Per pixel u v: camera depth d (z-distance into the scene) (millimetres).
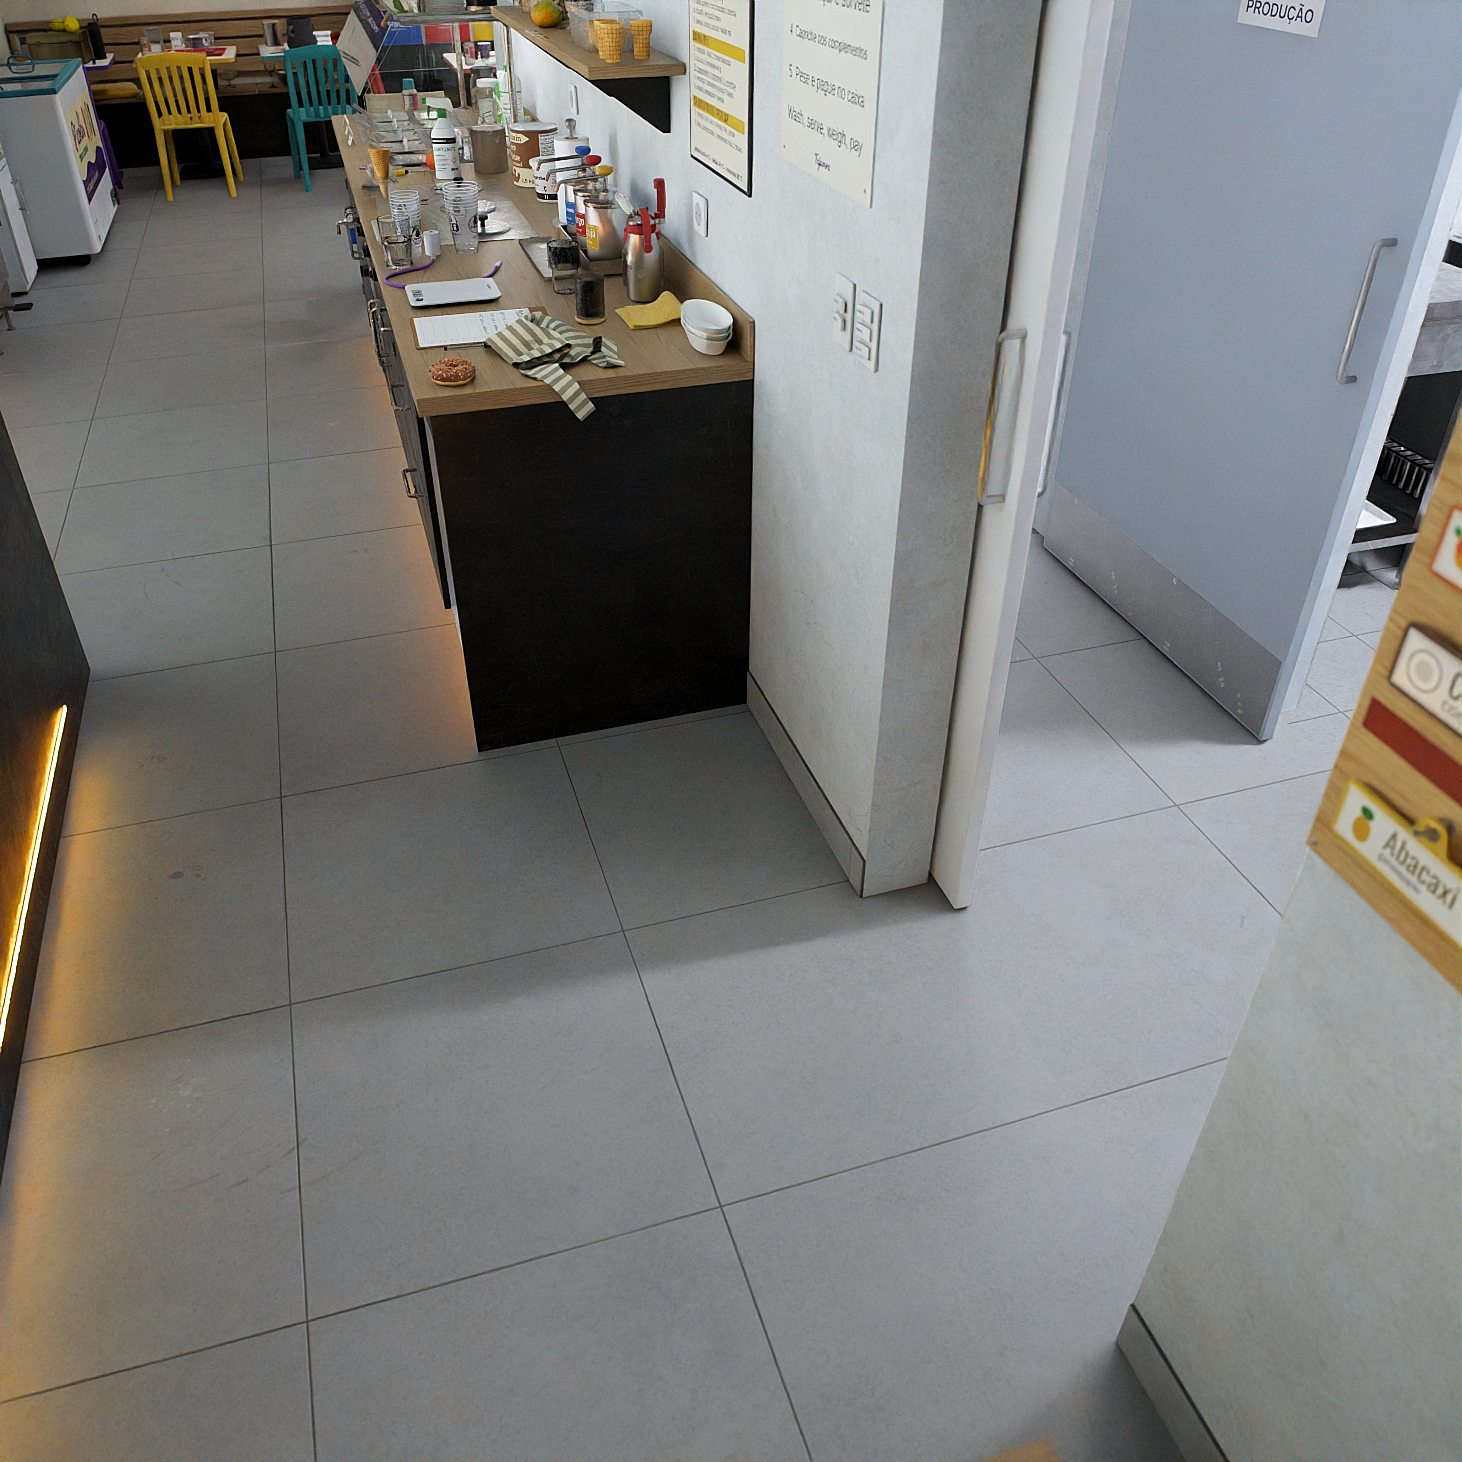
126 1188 2018
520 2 3662
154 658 3335
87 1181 2028
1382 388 2501
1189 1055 2253
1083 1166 2063
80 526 3979
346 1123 2128
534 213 3695
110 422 4696
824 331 2235
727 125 2509
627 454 2673
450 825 2775
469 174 4139
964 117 1721
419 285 3032
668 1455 1686
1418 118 2255
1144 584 3372
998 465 2040
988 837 2748
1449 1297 1154
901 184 1838
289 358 5269
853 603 2341
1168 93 2906
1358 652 3379
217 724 3087
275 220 7222
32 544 2935
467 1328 1833
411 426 3347
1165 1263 1657
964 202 1793
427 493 3141
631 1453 1688
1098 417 3438
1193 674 3233
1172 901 2582
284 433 4599
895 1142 2103
